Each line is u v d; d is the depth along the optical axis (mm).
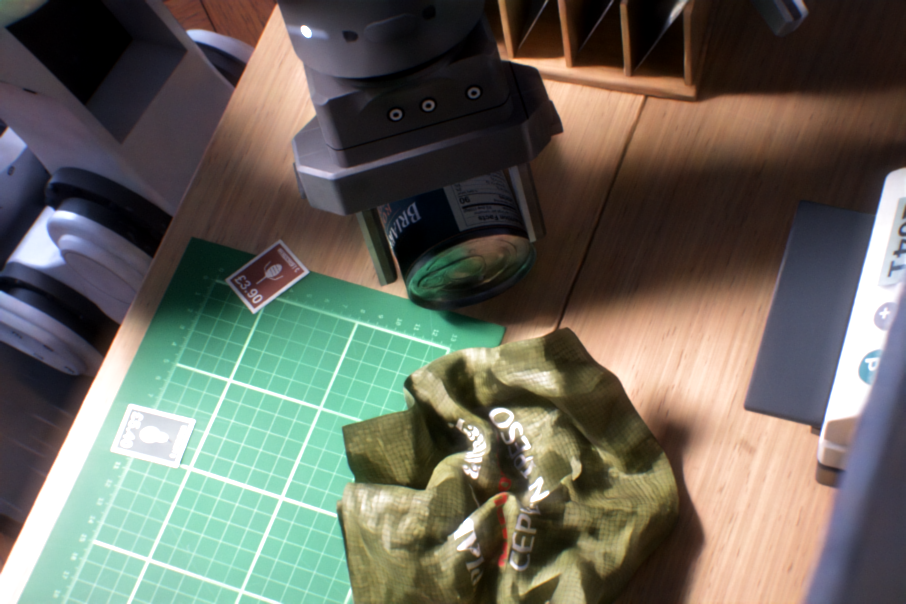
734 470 904
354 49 795
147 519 923
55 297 1622
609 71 1000
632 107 998
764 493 897
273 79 1031
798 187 966
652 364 933
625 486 898
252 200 999
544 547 863
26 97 1244
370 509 858
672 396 924
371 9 780
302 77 1029
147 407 950
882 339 814
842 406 814
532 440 907
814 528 887
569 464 892
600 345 940
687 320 941
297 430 935
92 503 930
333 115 832
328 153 864
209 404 946
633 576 887
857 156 970
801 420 851
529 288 958
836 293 875
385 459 888
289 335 958
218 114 1318
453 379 911
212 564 909
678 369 930
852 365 822
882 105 981
